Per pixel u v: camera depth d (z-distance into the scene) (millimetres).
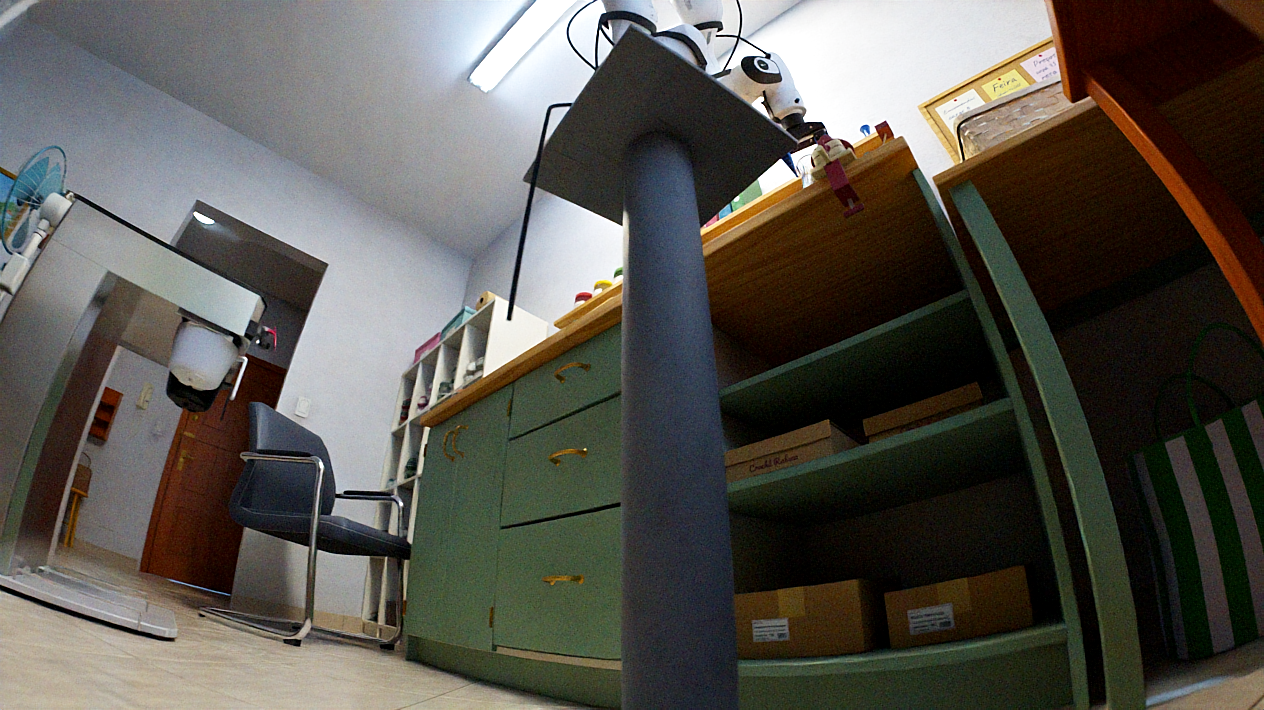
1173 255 731
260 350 3936
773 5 2174
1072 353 892
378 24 2153
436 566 1392
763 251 986
